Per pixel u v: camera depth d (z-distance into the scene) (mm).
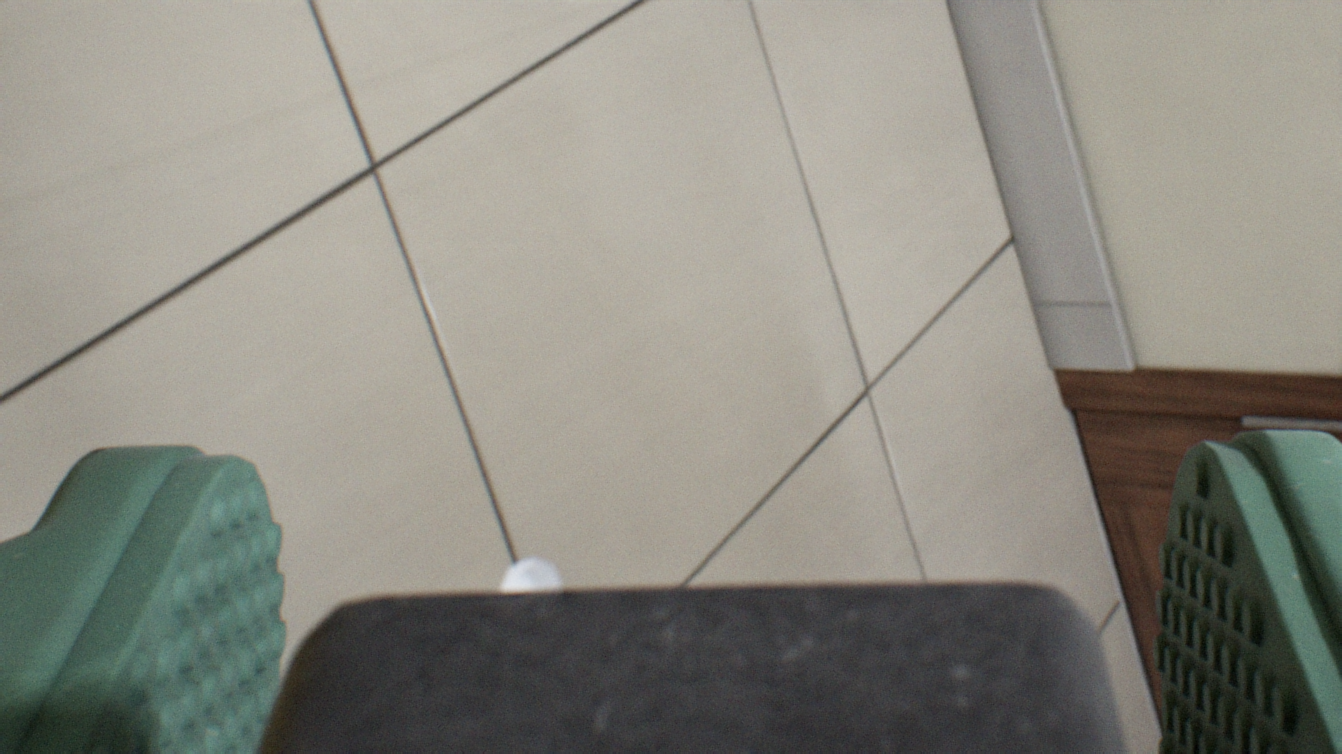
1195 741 153
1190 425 1939
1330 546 137
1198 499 154
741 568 1579
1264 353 1869
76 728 119
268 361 1230
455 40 1370
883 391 1752
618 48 1502
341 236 1280
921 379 1802
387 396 1302
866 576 1713
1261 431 153
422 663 78
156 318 1171
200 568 139
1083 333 1949
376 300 1299
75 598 129
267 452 1226
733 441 1581
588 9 1479
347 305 1280
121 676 124
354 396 1281
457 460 1347
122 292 1154
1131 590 2054
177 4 1195
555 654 79
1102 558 2045
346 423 1274
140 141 1169
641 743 74
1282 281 1830
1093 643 82
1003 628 81
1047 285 1948
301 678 78
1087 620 83
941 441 1821
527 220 1413
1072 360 1968
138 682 126
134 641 127
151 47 1179
